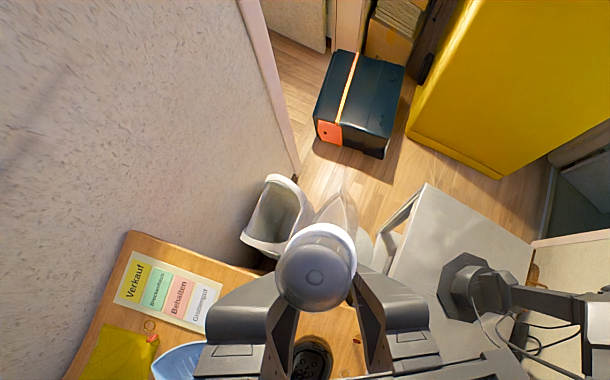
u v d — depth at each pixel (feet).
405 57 3.523
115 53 0.703
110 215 0.867
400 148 4.067
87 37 0.649
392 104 3.187
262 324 0.203
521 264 2.189
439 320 1.879
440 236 1.875
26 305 0.723
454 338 1.930
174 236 1.351
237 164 1.781
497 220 4.821
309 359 1.147
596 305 0.505
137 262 0.964
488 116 3.116
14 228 0.645
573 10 1.633
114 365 0.926
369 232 3.892
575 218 5.842
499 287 1.463
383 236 3.469
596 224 6.259
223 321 0.192
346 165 3.749
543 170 5.378
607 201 5.733
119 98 0.748
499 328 2.099
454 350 1.932
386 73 3.181
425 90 3.110
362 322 0.364
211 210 1.677
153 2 0.751
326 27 3.237
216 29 0.994
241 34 1.151
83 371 0.885
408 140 4.119
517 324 4.202
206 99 1.142
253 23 1.157
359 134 3.205
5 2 0.560
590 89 2.204
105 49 0.683
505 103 2.799
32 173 0.636
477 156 4.138
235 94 1.359
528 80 2.359
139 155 0.898
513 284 1.353
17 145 0.605
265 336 0.207
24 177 0.628
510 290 1.355
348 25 3.000
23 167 0.622
